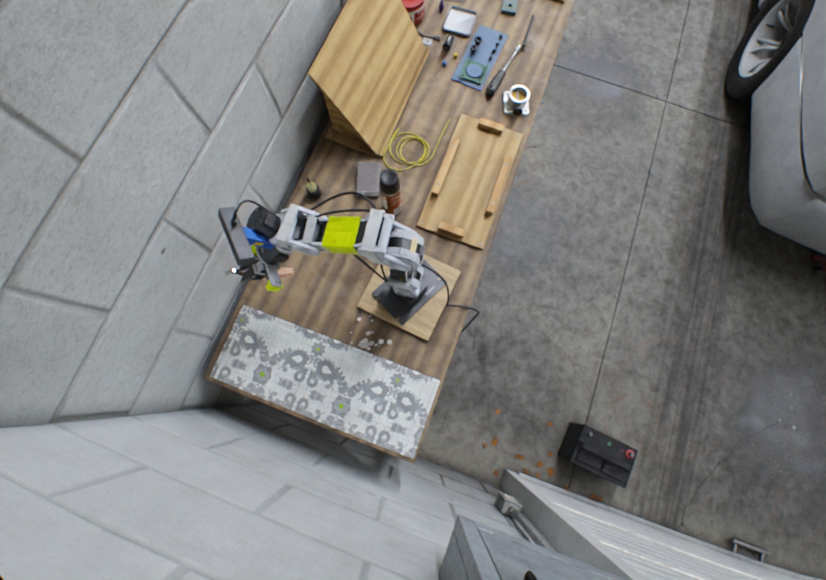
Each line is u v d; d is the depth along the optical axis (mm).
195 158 804
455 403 1933
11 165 486
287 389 1086
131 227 707
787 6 2057
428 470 1594
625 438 1905
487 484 1795
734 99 2393
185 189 806
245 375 1093
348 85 1103
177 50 667
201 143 804
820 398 1964
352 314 1141
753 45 2286
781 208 1730
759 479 1866
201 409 1174
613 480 1695
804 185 1620
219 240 988
